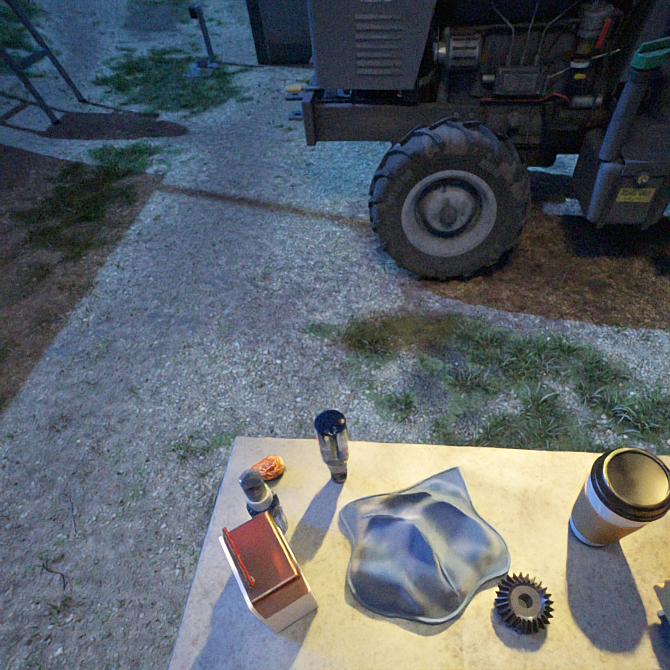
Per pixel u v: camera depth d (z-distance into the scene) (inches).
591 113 65.27
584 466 19.39
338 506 18.69
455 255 72.38
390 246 71.46
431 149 59.34
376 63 62.19
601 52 62.91
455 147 58.79
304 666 15.22
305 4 136.28
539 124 69.87
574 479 19.04
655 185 61.58
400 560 16.19
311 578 16.99
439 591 15.55
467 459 19.81
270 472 19.06
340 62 62.84
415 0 56.61
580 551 17.20
